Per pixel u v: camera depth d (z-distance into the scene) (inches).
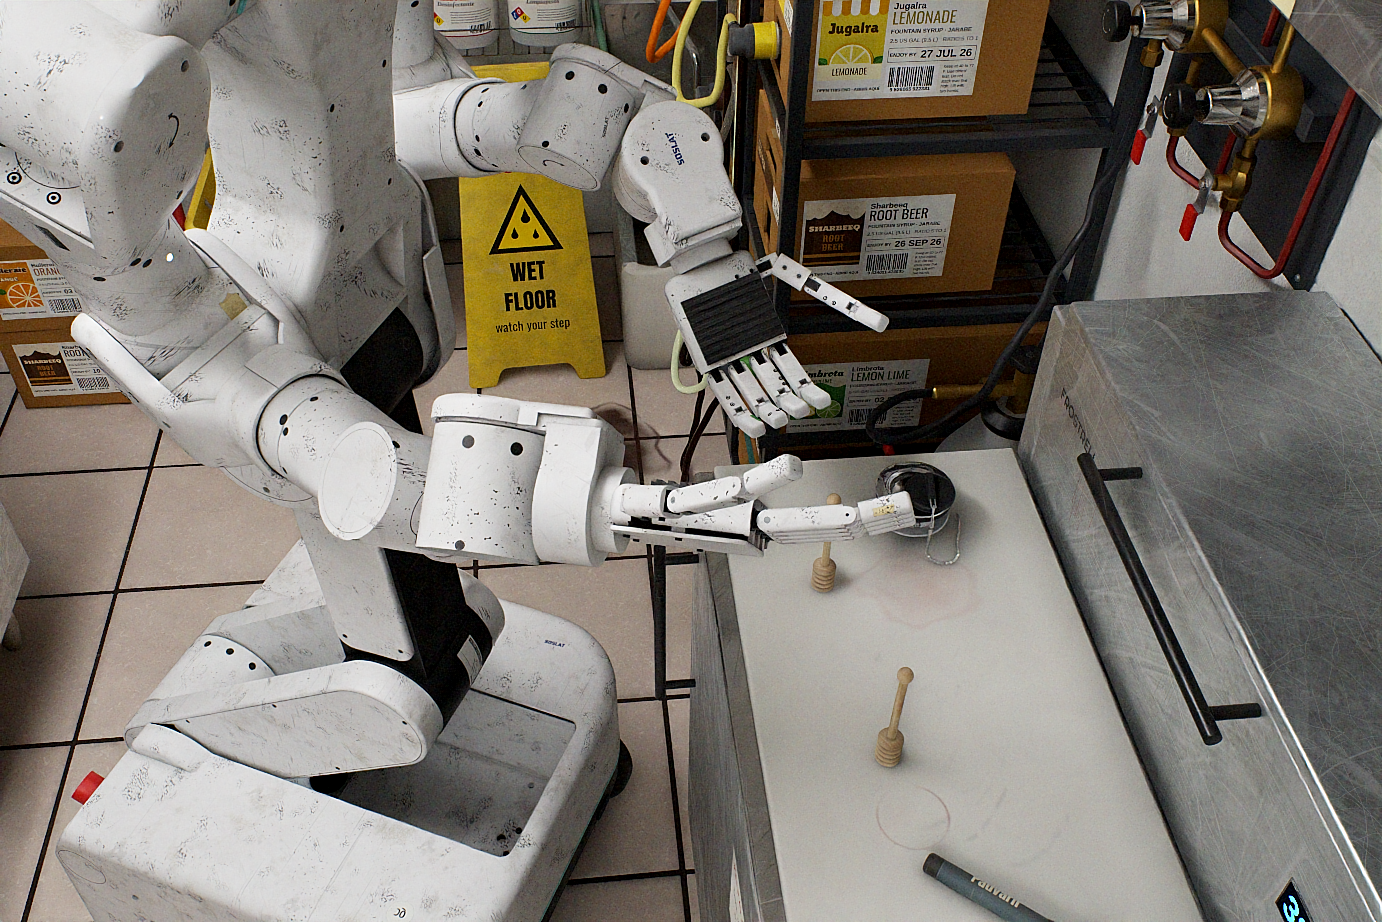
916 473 47.71
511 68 94.26
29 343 98.87
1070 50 70.22
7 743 81.12
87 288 36.12
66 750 80.82
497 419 30.78
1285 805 32.80
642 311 103.65
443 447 31.18
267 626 66.48
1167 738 39.37
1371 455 39.23
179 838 60.18
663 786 79.69
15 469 98.42
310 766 61.04
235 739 62.01
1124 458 40.89
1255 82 47.40
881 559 46.70
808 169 66.94
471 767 70.47
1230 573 35.74
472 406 30.85
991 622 44.70
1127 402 40.79
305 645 66.37
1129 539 37.51
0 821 77.25
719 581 46.46
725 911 48.28
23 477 97.83
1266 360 42.39
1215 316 44.04
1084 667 43.39
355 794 69.17
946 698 42.40
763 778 40.52
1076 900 37.41
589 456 30.55
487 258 100.43
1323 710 32.51
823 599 45.32
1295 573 35.77
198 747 63.19
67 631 87.48
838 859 38.21
